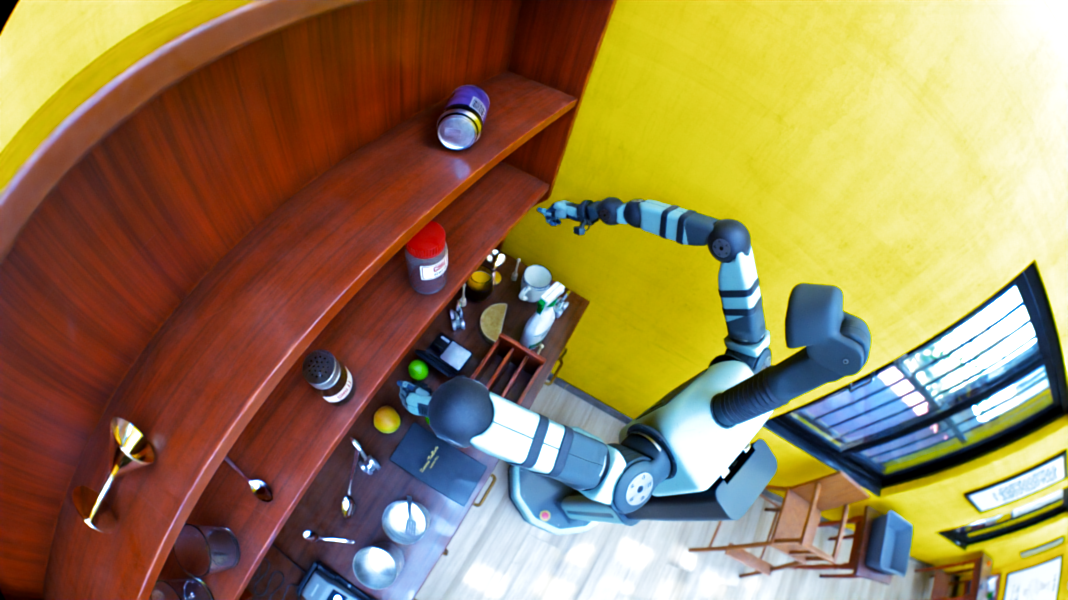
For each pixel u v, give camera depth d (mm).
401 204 398
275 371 268
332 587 556
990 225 343
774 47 449
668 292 1072
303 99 297
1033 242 252
